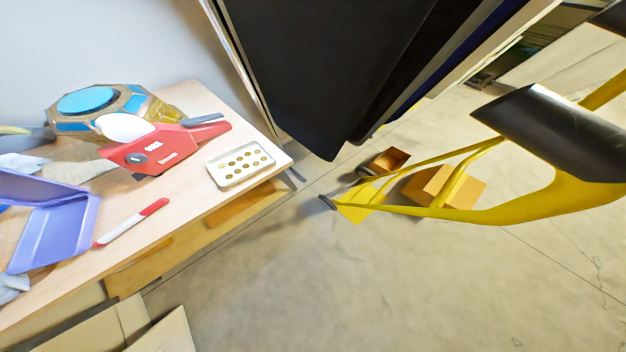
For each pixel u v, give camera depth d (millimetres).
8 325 207
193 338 775
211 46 462
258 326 794
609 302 825
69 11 287
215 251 970
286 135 1278
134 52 380
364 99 289
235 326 795
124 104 276
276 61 380
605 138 74
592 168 81
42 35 291
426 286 869
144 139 243
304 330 785
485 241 980
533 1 894
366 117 514
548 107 79
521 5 362
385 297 847
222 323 802
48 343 563
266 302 842
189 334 771
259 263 934
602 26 183
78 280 231
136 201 292
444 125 1492
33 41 291
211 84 557
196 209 283
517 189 1153
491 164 1265
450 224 1034
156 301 850
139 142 240
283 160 335
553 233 999
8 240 260
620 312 805
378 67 223
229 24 443
